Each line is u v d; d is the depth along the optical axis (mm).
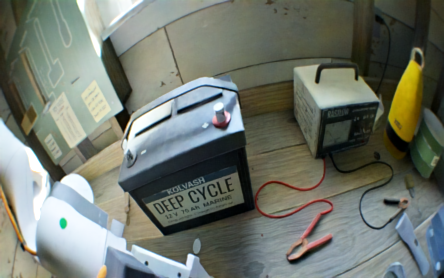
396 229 310
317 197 417
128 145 348
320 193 420
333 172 437
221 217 438
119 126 567
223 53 539
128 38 425
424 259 214
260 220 426
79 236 140
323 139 394
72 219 140
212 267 399
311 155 478
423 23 199
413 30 295
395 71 499
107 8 320
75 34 269
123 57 472
